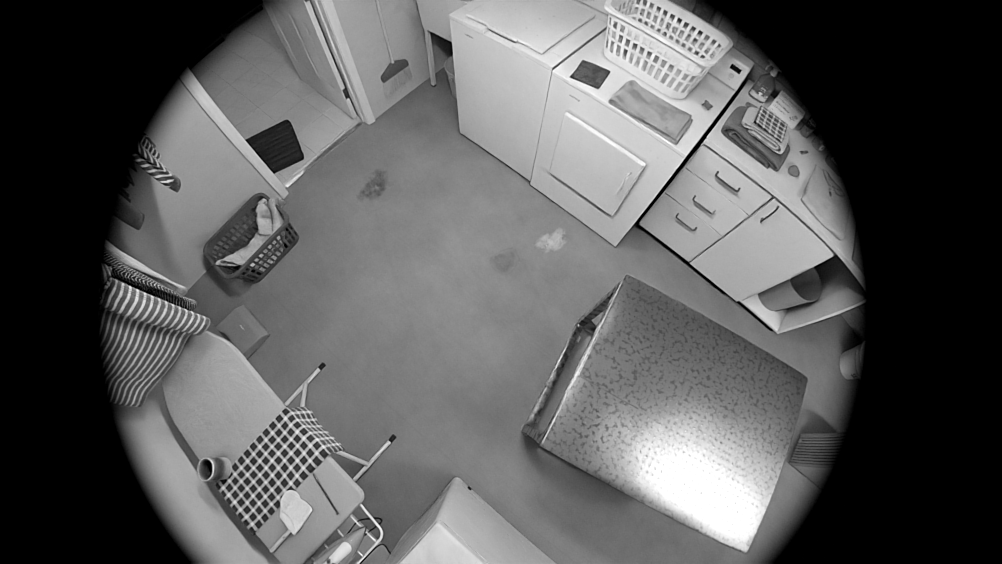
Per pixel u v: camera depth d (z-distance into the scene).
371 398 1.966
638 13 1.436
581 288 2.143
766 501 1.075
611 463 1.132
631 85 1.410
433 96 2.603
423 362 2.022
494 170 2.394
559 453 1.144
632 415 1.176
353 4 1.738
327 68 2.127
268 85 2.704
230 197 2.009
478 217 2.289
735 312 2.091
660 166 1.482
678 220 1.845
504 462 1.865
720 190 1.544
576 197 2.090
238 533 1.053
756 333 2.051
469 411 1.942
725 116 1.413
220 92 2.718
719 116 1.817
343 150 2.463
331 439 1.170
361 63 2.096
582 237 2.242
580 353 2.029
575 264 2.189
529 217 2.286
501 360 2.022
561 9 1.589
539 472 1.848
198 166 1.701
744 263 1.757
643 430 1.161
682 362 1.225
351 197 2.344
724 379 1.205
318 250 2.233
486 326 2.080
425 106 2.573
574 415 1.179
